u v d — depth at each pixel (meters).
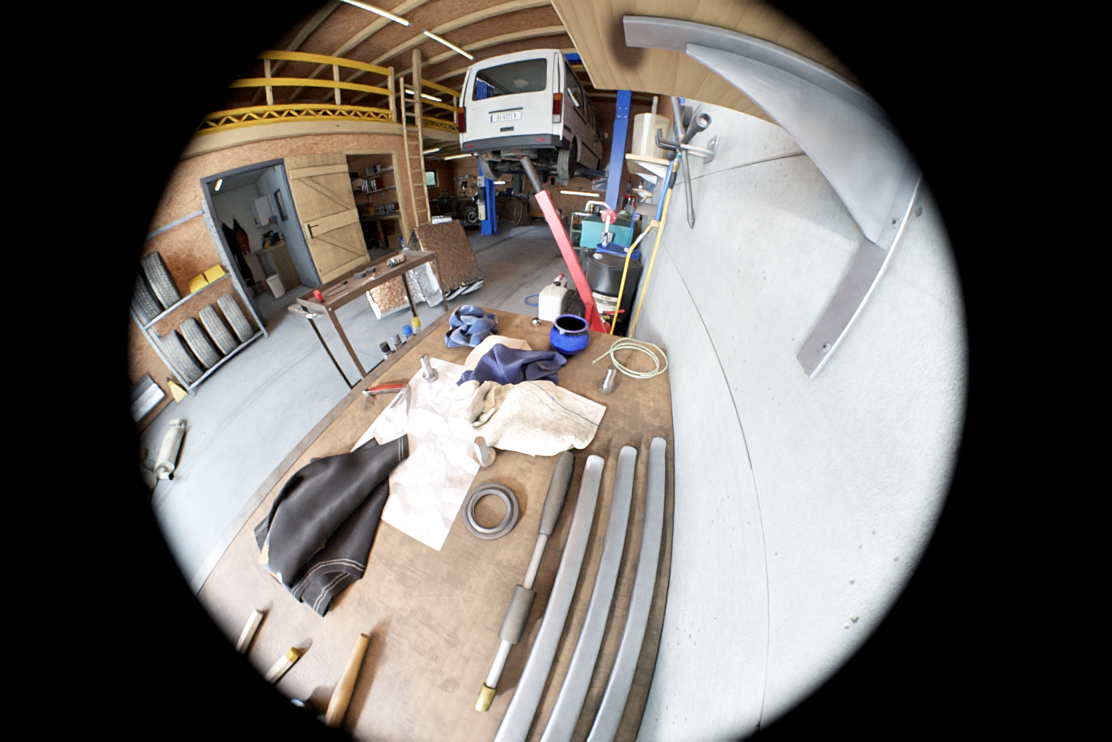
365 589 0.159
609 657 0.134
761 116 0.086
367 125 2.269
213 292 1.289
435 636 0.140
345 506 0.208
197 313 1.140
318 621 0.114
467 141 2.782
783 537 0.091
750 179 0.206
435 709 0.082
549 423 0.336
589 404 0.387
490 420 0.333
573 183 7.091
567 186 7.219
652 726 0.067
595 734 0.071
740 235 0.239
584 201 7.385
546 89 2.117
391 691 0.085
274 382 1.380
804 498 0.088
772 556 0.092
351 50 1.494
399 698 0.082
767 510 0.115
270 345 1.771
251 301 1.809
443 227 2.010
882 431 0.051
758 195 0.191
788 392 0.131
